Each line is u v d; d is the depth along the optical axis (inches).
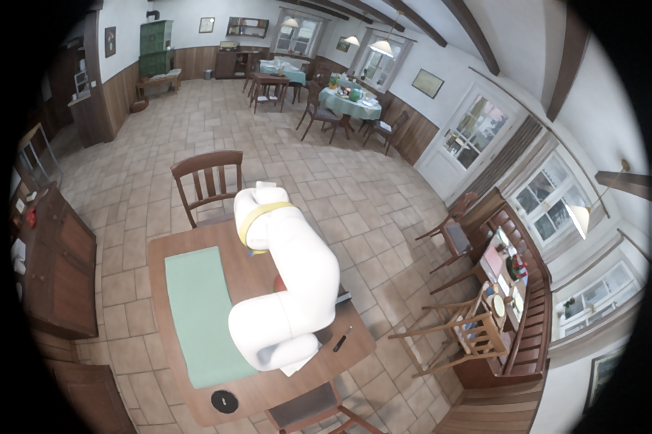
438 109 107.38
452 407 40.12
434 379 48.46
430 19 55.78
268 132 104.58
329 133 126.21
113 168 51.65
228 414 13.68
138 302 34.15
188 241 26.78
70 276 15.44
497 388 32.87
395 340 56.03
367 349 26.21
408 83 118.62
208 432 20.60
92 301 22.20
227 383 16.74
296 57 175.90
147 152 65.37
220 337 20.34
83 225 25.55
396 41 110.55
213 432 21.25
